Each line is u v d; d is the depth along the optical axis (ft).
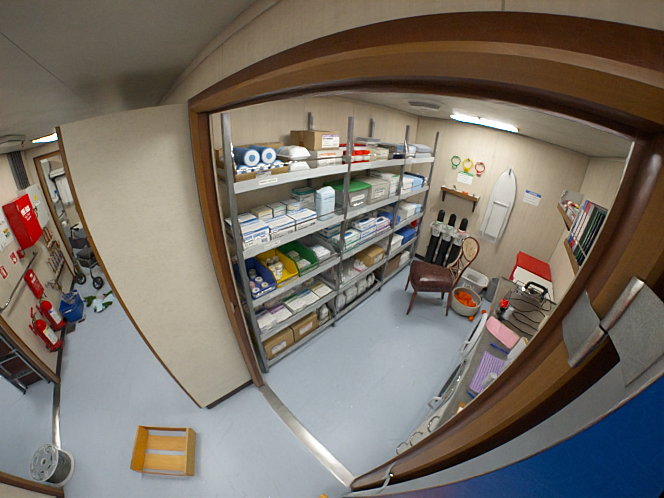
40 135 3.301
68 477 1.939
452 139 8.446
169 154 2.432
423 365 6.275
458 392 2.795
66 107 2.058
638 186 0.286
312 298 6.517
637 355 0.189
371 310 8.469
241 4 0.935
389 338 7.286
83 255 7.412
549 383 0.493
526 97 0.486
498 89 0.522
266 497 3.073
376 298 9.065
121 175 2.083
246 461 3.743
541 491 0.288
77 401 3.664
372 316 8.196
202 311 3.708
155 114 2.089
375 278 9.593
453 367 6.101
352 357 6.630
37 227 4.892
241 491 3.107
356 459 3.955
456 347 6.782
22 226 3.986
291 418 4.843
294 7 0.788
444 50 0.465
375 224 7.214
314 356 6.628
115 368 5.041
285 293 6.502
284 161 4.060
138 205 2.377
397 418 4.845
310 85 1.013
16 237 3.870
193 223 3.056
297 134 4.643
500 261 8.494
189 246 3.136
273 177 3.779
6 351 2.693
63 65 0.903
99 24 0.662
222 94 1.496
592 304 0.404
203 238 3.264
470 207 8.901
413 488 0.897
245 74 1.191
